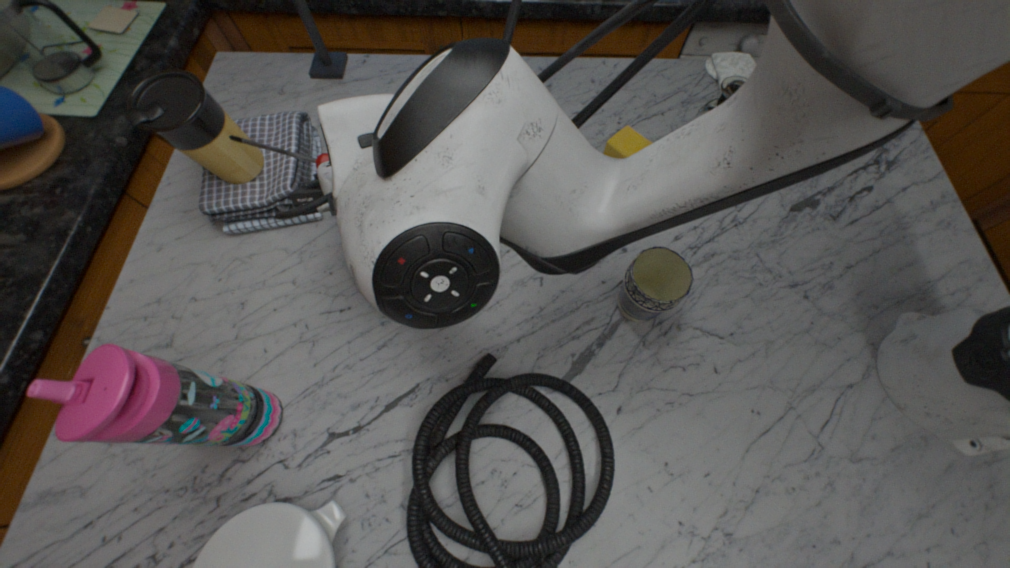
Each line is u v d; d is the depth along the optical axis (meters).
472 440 0.493
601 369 0.530
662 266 0.516
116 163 0.634
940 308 0.570
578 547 0.450
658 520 0.461
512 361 0.532
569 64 0.758
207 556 0.383
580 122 0.328
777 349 0.543
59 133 0.628
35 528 0.450
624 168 0.275
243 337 0.540
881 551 0.452
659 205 0.241
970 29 0.113
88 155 0.627
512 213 0.260
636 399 0.515
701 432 0.500
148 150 0.714
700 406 0.512
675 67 0.758
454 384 0.519
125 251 0.676
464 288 0.218
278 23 0.868
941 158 1.214
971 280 0.588
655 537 0.455
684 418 0.506
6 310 0.525
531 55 0.934
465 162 0.211
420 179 0.212
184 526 0.453
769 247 0.606
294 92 0.720
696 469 0.483
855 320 0.561
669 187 0.233
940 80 0.131
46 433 0.566
